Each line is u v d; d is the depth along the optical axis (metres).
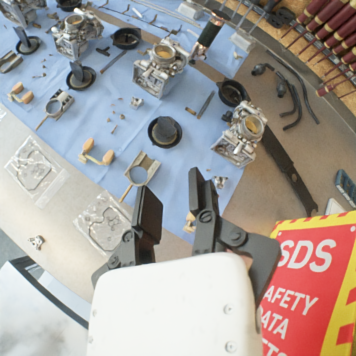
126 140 0.438
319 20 0.404
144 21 0.528
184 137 0.468
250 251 0.113
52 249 0.356
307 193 0.494
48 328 0.424
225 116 0.487
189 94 0.498
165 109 0.474
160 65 0.409
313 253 0.296
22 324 0.411
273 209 0.475
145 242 0.158
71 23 0.398
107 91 0.455
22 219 0.354
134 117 0.454
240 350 0.069
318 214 0.505
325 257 0.265
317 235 0.314
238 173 0.476
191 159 0.458
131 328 0.093
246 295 0.087
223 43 0.574
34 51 0.437
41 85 0.424
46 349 0.409
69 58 0.448
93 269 0.365
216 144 0.441
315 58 0.525
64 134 0.412
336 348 0.173
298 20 0.438
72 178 0.397
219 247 0.139
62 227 0.371
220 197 0.452
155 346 0.082
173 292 0.100
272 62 0.607
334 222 0.291
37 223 0.360
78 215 0.383
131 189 0.417
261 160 0.499
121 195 0.410
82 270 0.360
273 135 0.509
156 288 0.106
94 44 0.480
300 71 0.617
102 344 0.093
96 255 0.373
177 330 0.084
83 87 0.441
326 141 0.579
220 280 0.095
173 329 0.085
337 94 0.568
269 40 0.593
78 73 0.409
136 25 0.524
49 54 0.442
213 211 0.133
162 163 0.442
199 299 0.092
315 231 0.325
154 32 0.527
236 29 0.592
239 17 0.580
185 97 0.493
